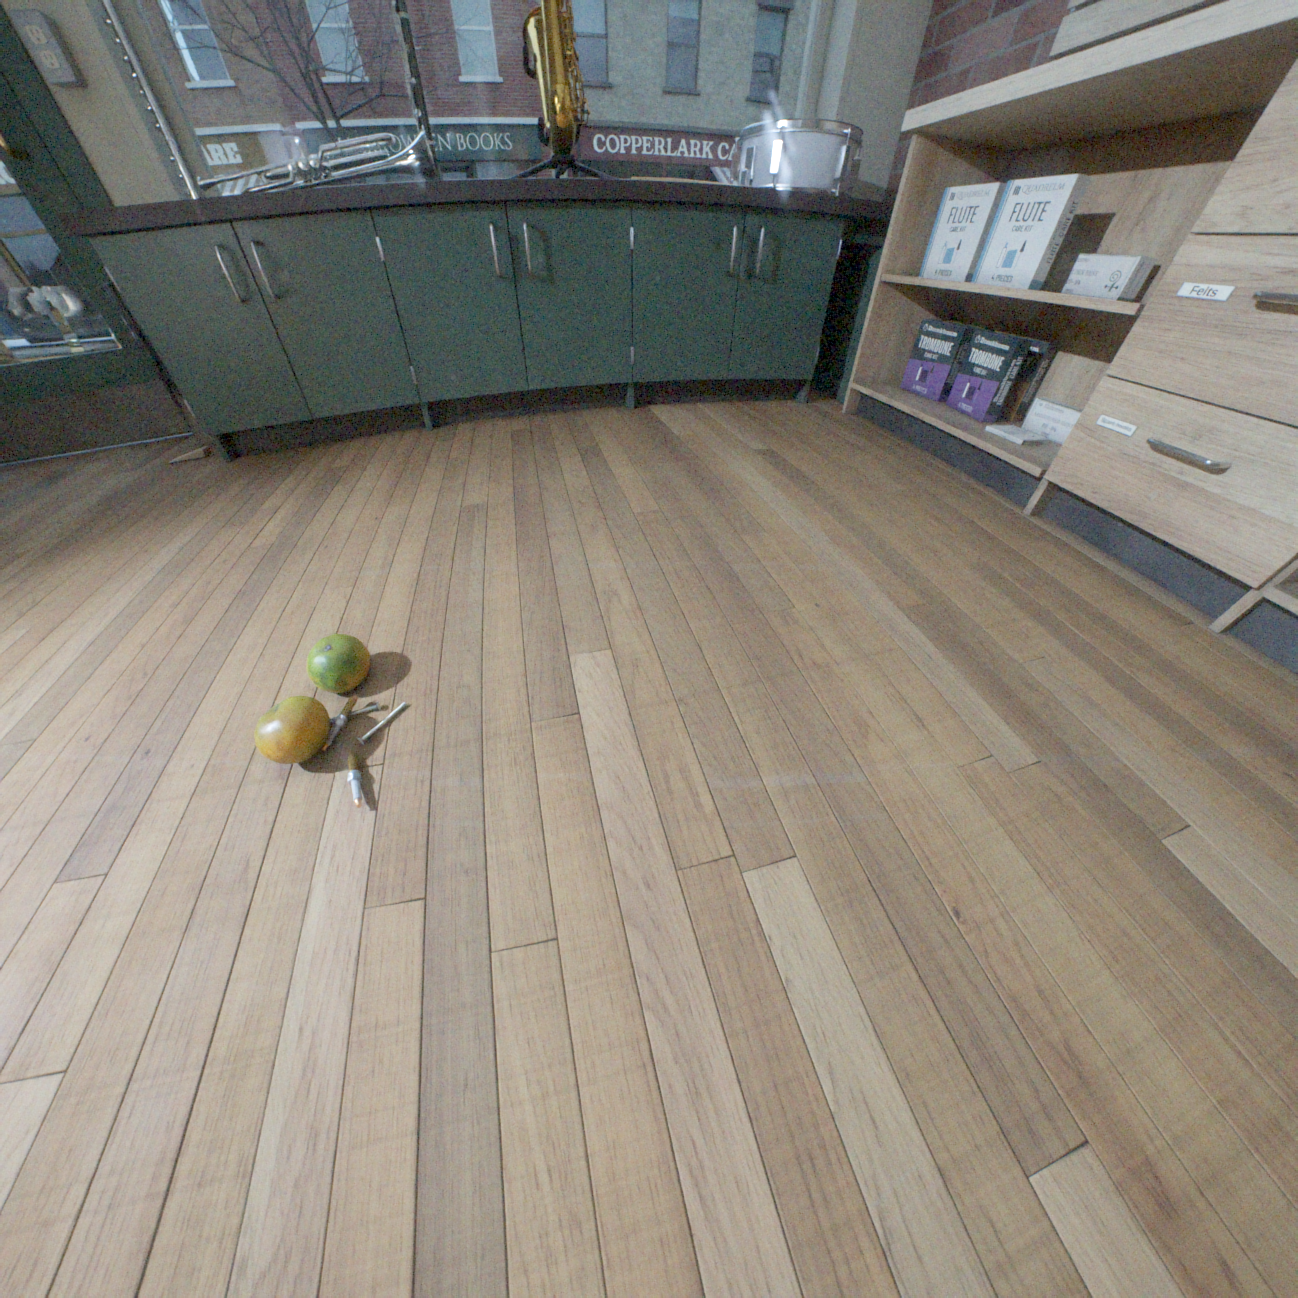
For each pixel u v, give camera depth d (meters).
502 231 0.979
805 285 1.214
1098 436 0.735
